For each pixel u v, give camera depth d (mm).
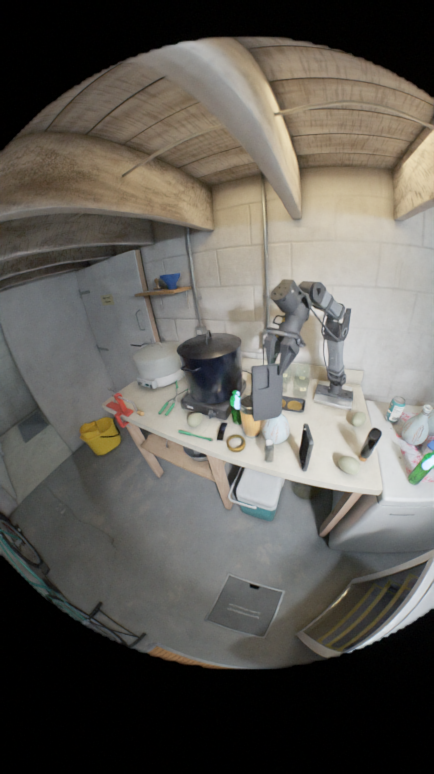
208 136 395
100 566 635
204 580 696
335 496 1036
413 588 158
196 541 925
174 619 425
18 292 954
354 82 116
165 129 322
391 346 823
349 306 827
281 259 848
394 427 697
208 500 1196
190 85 80
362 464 551
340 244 725
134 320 1326
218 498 1210
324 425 737
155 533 948
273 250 842
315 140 412
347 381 980
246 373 1164
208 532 984
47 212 253
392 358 844
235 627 414
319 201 674
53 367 1341
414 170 330
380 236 646
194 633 347
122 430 1838
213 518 1074
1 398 1512
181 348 777
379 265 699
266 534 961
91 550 720
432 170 245
